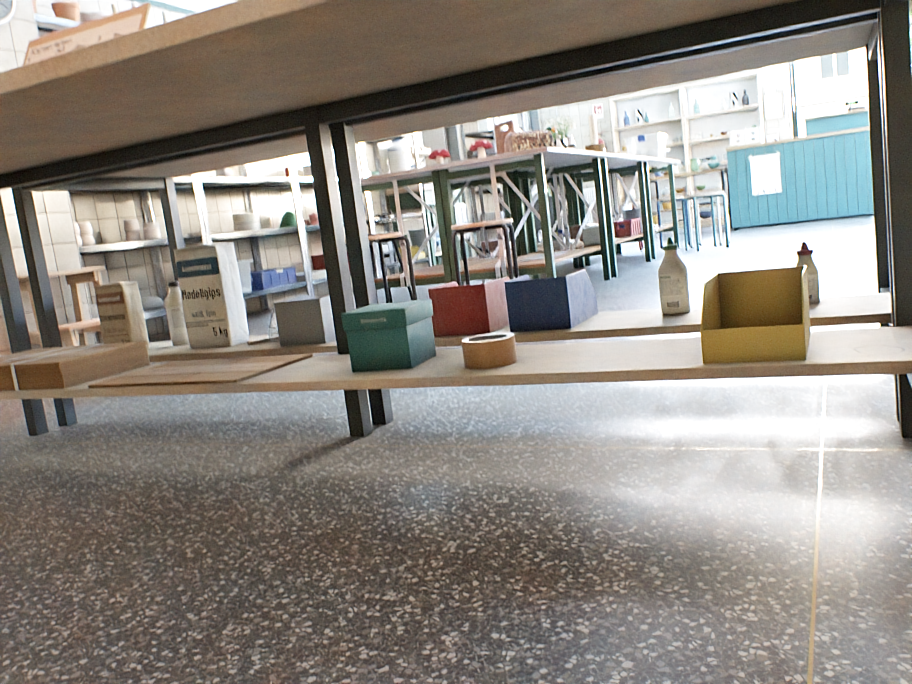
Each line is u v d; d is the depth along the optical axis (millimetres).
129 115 1630
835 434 1470
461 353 1668
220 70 1333
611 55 1500
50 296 2457
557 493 1347
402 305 1598
